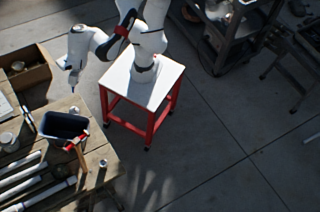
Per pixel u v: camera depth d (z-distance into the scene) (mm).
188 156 2434
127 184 2285
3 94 2024
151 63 1908
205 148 2480
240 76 2858
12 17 2978
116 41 1400
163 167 2373
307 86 2872
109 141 2435
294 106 2660
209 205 2265
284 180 2410
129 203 2221
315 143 2591
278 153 2516
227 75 2851
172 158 2414
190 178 2350
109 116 2307
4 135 1488
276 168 2452
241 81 2832
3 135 1488
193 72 2832
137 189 2274
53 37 2882
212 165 2416
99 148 1588
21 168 1504
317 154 2544
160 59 2124
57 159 1541
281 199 2338
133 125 2521
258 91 2795
